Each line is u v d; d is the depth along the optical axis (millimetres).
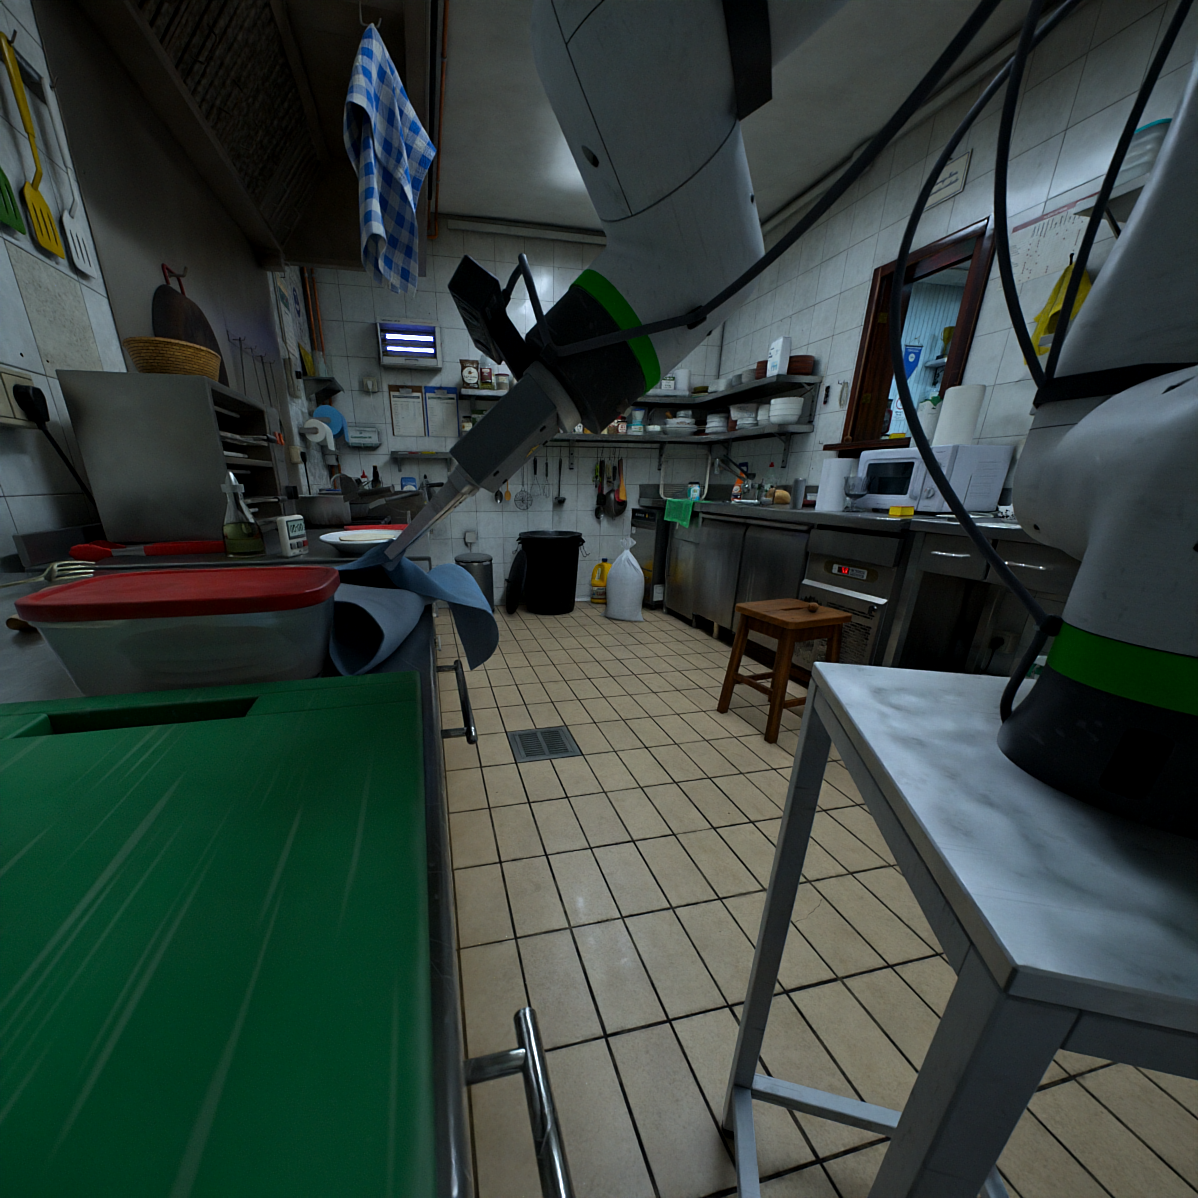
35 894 148
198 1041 110
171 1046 109
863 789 373
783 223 3190
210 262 1724
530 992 1027
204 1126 95
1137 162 1488
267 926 138
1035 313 1943
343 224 2409
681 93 297
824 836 1482
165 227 1418
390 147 1160
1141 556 277
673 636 3387
